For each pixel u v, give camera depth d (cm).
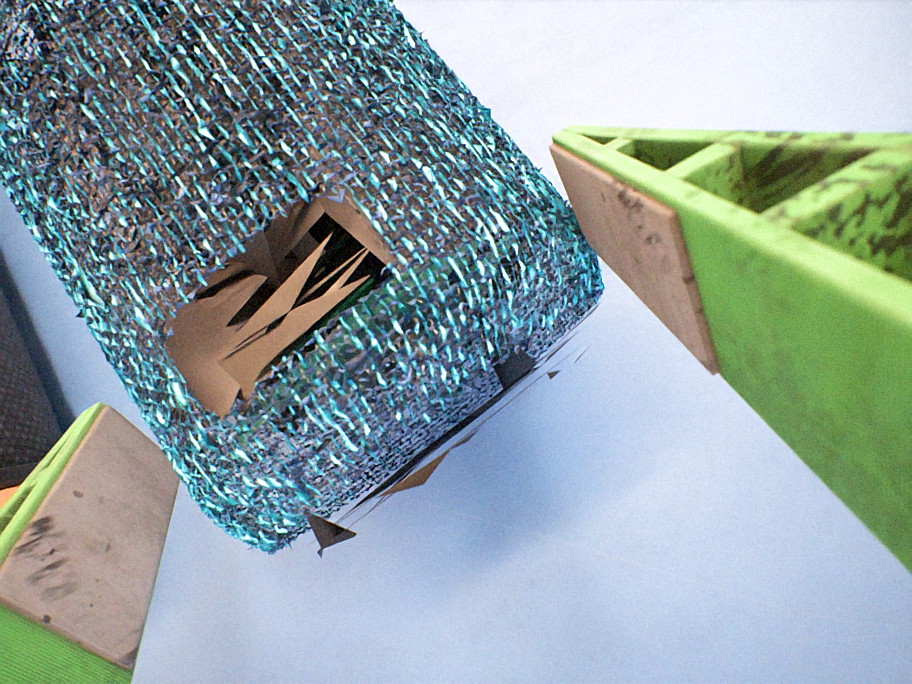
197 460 8.0
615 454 14.8
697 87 14.6
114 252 7.9
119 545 8.2
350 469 7.2
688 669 14.2
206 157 7.3
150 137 7.6
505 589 15.4
